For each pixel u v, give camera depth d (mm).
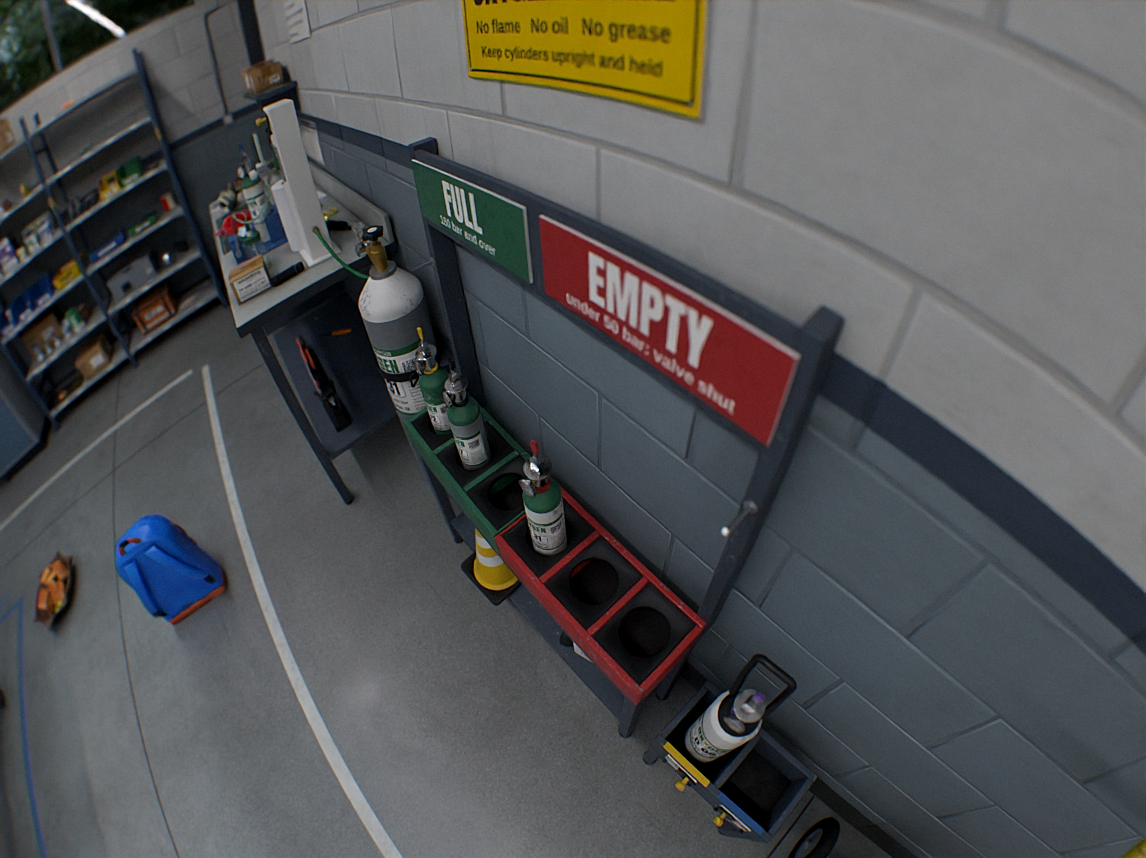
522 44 588
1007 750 471
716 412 605
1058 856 400
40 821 631
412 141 1017
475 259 1061
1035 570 372
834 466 566
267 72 1551
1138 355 220
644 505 1011
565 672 1409
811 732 929
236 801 1005
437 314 1452
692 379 601
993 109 245
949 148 292
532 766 1208
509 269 821
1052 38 176
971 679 498
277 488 1871
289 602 1522
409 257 1414
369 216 1454
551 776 1188
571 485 1271
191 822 908
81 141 1727
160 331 2593
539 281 777
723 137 462
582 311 715
